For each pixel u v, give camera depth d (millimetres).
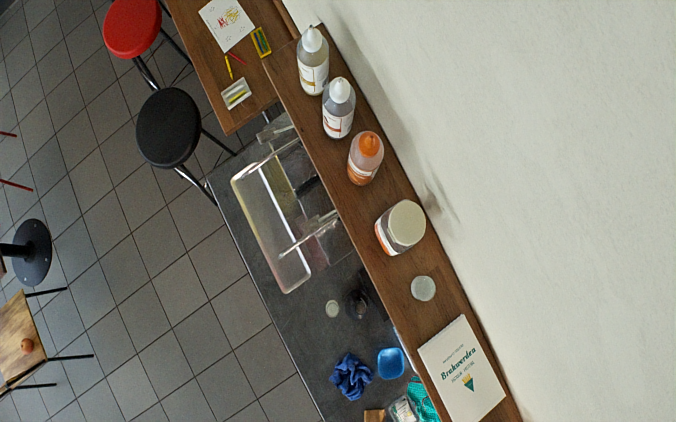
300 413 2350
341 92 811
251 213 1513
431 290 942
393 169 1016
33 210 2435
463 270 933
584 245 435
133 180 2453
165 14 2545
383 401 1463
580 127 358
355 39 881
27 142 2474
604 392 511
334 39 1033
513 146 497
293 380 2365
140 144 1686
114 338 2374
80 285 2399
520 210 555
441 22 516
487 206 657
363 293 1300
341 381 1449
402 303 991
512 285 696
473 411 947
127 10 1739
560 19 315
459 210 788
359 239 1002
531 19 352
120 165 2461
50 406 2331
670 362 343
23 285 2394
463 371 955
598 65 298
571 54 324
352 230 1004
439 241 1004
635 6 231
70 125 2483
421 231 814
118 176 2455
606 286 421
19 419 2318
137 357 2367
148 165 2461
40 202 2440
